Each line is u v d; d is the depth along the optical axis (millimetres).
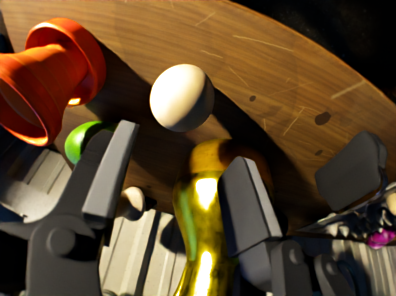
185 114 100
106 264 333
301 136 170
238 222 61
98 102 174
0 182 322
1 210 350
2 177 331
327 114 143
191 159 179
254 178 65
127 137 51
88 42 113
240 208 63
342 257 495
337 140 164
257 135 179
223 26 105
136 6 99
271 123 164
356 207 140
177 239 419
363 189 133
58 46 109
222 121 172
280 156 199
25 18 101
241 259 54
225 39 112
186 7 98
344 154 158
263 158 179
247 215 58
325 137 164
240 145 174
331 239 525
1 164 366
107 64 138
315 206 296
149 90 155
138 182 313
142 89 155
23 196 331
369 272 455
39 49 93
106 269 326
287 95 137
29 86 75
